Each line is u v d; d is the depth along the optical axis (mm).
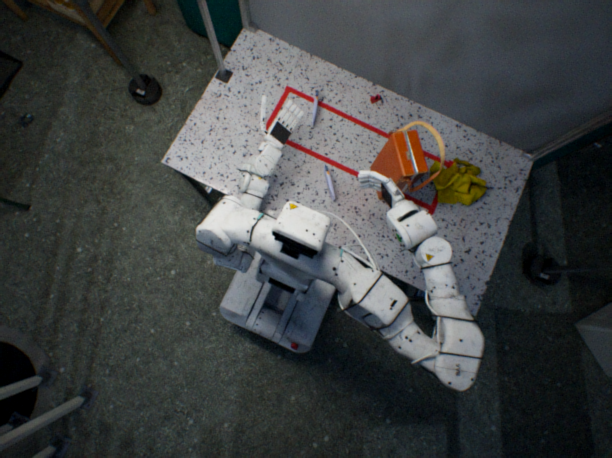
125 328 1885
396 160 1056
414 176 1054
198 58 2230
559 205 2139
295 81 1400
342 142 1356
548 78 1040
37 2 1917
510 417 1883
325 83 1404
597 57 922
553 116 1160
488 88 1174
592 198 2158
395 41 1169
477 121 1344
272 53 1421
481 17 961
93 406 1803
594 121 1083
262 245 818
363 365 1901
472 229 1309
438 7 991
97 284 1924
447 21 1017
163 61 2215
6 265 1923
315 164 1333
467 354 719
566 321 1999
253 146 1336
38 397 1800
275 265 928
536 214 2121
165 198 2038
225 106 1364
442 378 715
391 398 1874
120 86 2167
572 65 971
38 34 2211
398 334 766
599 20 841
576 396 1920
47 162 2049
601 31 861
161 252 1974
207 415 1817
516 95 1148
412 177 1063
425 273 827
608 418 1905
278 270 986
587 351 1971
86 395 1783
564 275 2053
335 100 1391
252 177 1126
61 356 1843
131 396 1820
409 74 1279
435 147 1370
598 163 2207
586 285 2046
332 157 1342
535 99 1129
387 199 938
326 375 1882
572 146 1651
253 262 1610
